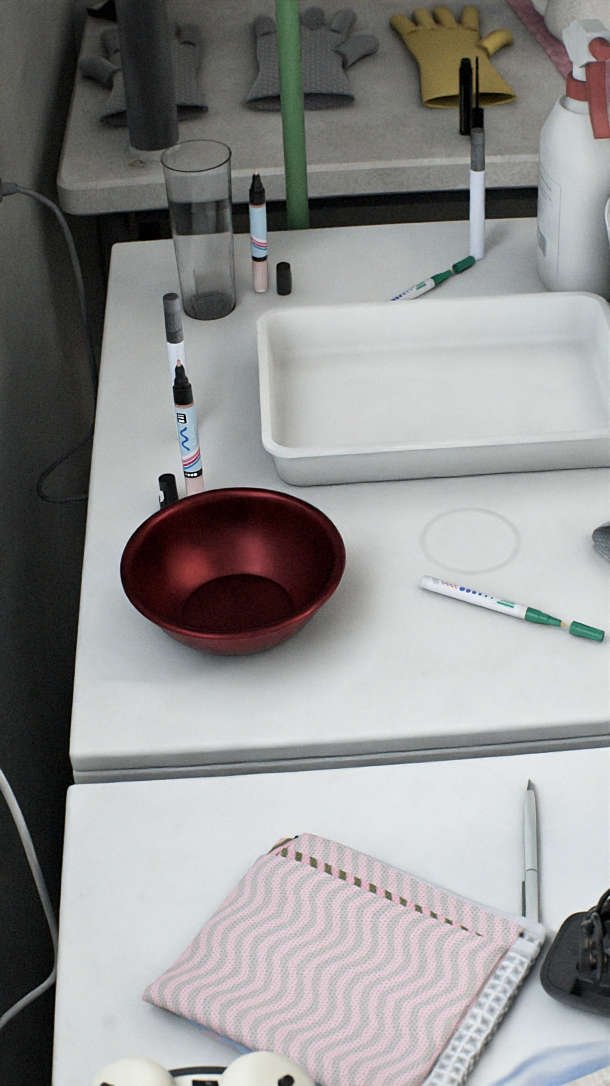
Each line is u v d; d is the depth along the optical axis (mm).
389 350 1456
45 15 2065
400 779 1088
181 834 1060
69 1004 961
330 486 1323
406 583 1233
